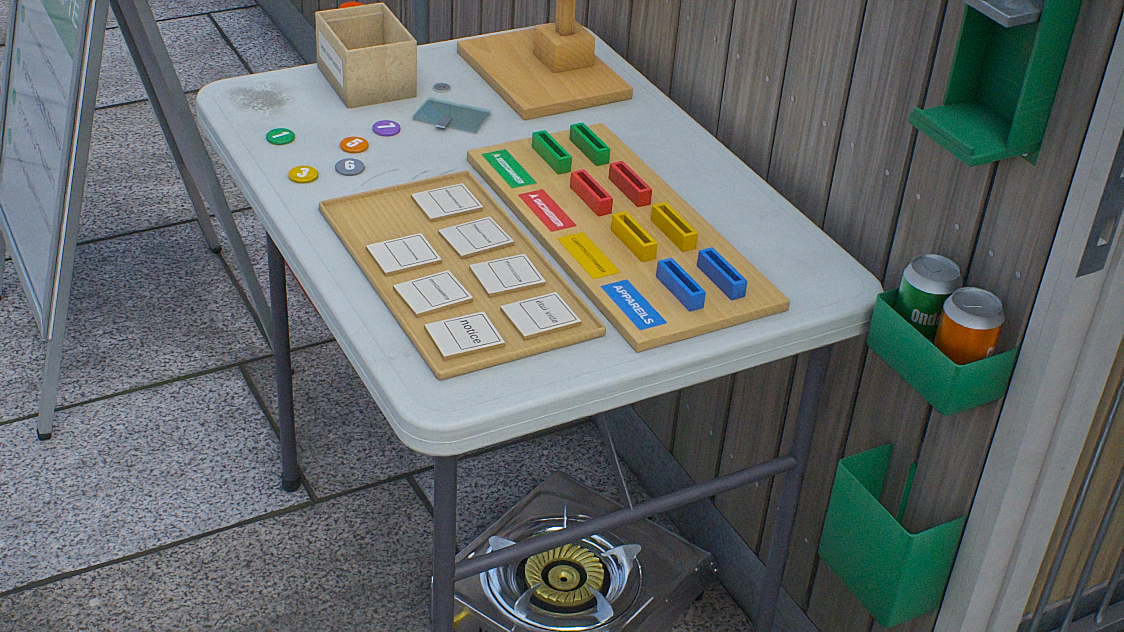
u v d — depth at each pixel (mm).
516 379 1541
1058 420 1628
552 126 1981
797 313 1667
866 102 1721
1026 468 1657
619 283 1667
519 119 1991
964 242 1625
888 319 1642
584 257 1705
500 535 2241
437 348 1565
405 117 1976
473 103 2019
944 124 1502
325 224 1756
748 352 1630
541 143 1872
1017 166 1523
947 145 1478
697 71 2038
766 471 1853
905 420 1799
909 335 1615
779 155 1908
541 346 1573
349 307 1625
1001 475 1664
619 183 1827
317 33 2040
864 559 1798
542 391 1528
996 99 1528
